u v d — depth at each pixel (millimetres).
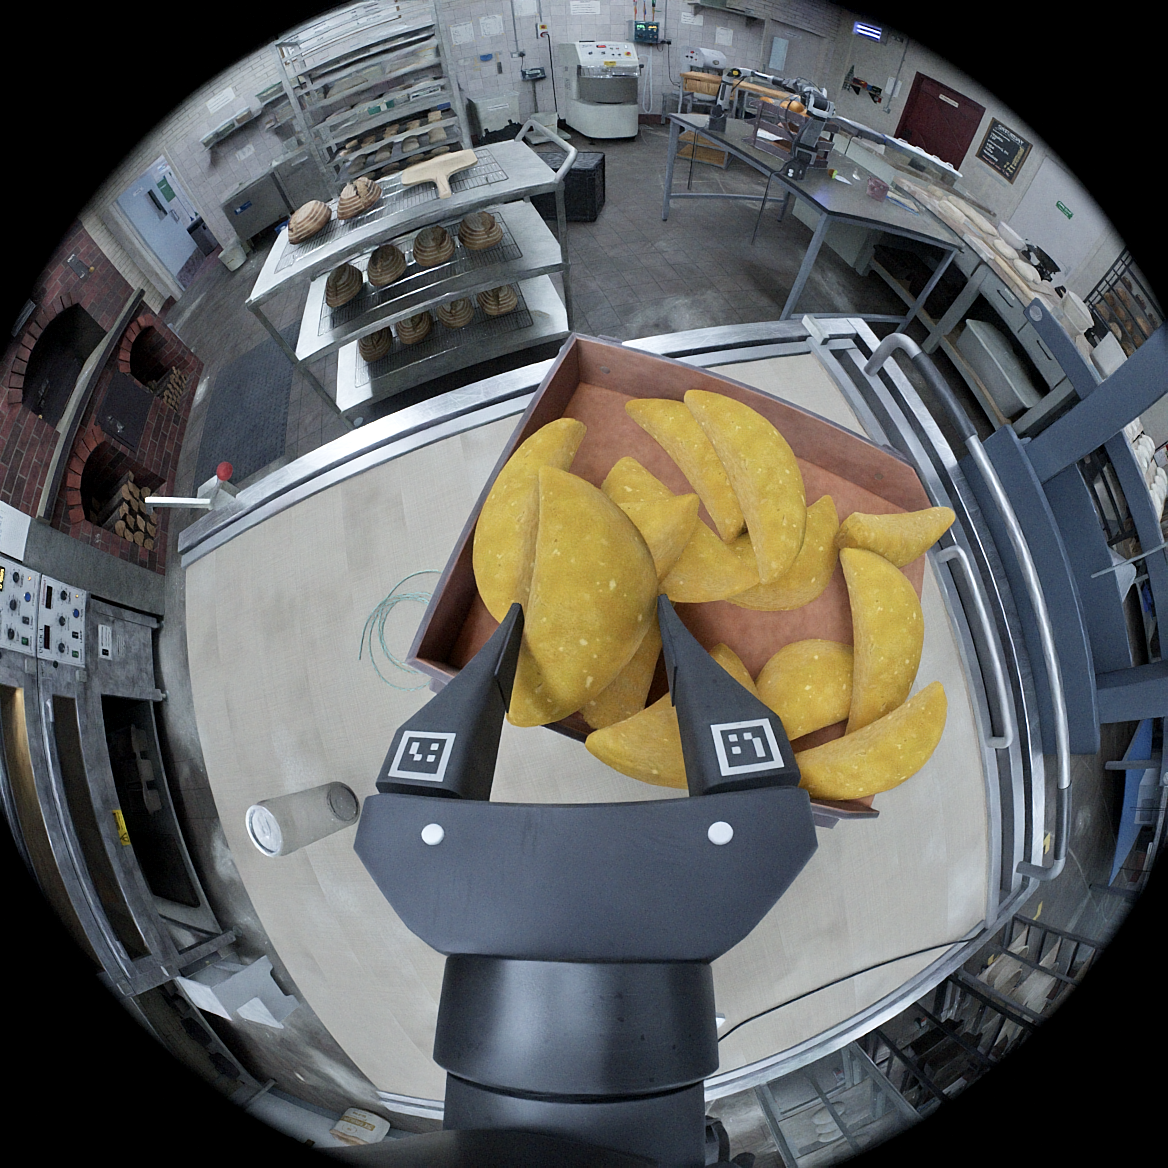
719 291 1822
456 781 108
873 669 206
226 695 498
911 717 172
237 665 511
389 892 72
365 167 1030
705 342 607
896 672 199
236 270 2355
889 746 179
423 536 551
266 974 927
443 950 62
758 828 81
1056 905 812
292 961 378
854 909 401
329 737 485
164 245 1780
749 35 1263
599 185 1874
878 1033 671
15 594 408
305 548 554
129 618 1191
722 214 2072
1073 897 773
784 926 405
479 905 70
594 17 1171
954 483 541
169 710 1341
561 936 64
